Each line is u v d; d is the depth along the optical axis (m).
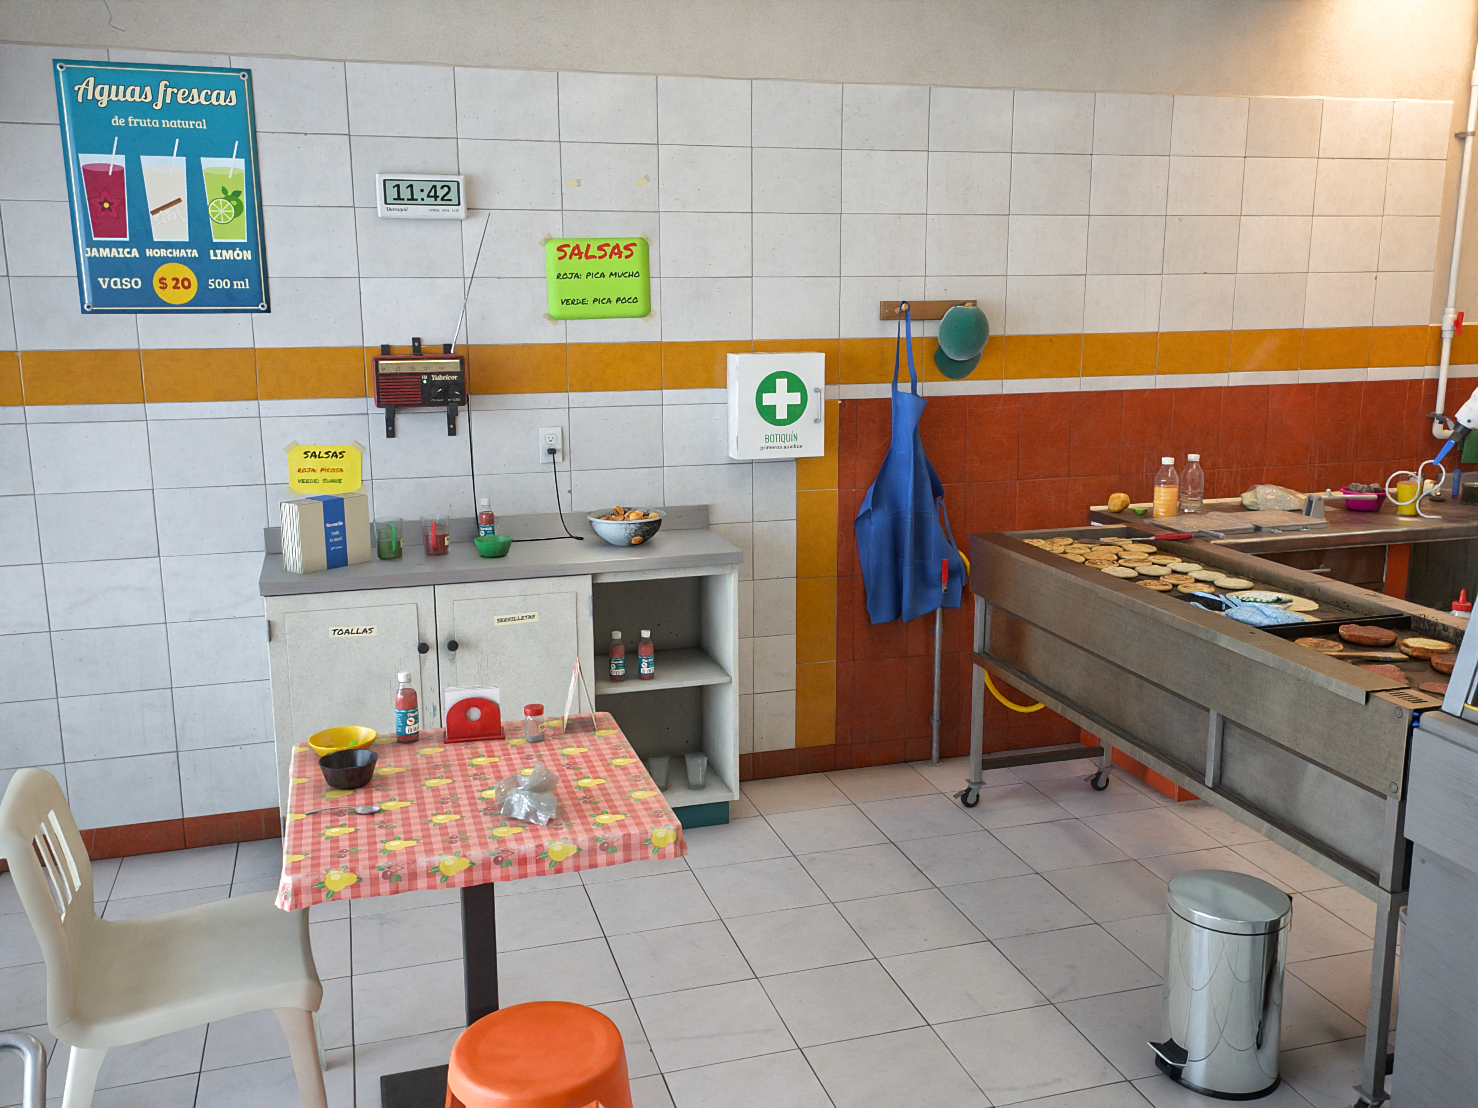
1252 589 3.664
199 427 3.946
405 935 3.608
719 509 4.468
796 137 4.303
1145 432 4.896
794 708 4.692
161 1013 2.429
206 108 3.789
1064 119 4.565
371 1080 2.966
